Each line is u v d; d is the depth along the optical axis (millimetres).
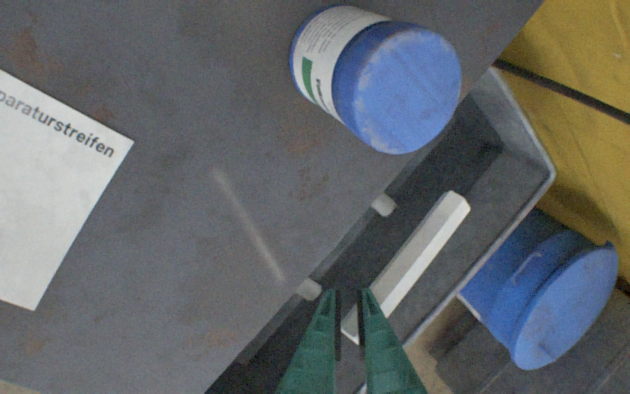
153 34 237
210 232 308
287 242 338
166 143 268
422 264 193
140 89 248
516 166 1008
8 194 240
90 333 304
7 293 265
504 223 967
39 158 239
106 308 301
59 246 267
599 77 744
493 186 1023
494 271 1340
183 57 250
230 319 349
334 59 233
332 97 240
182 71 253
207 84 263
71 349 303
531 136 852
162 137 266
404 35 212
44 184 247
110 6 222
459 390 1895
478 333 1960
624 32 590
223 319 347
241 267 332
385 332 163
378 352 153
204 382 369
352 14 248
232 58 262
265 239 329
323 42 244
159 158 271
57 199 254
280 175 310
